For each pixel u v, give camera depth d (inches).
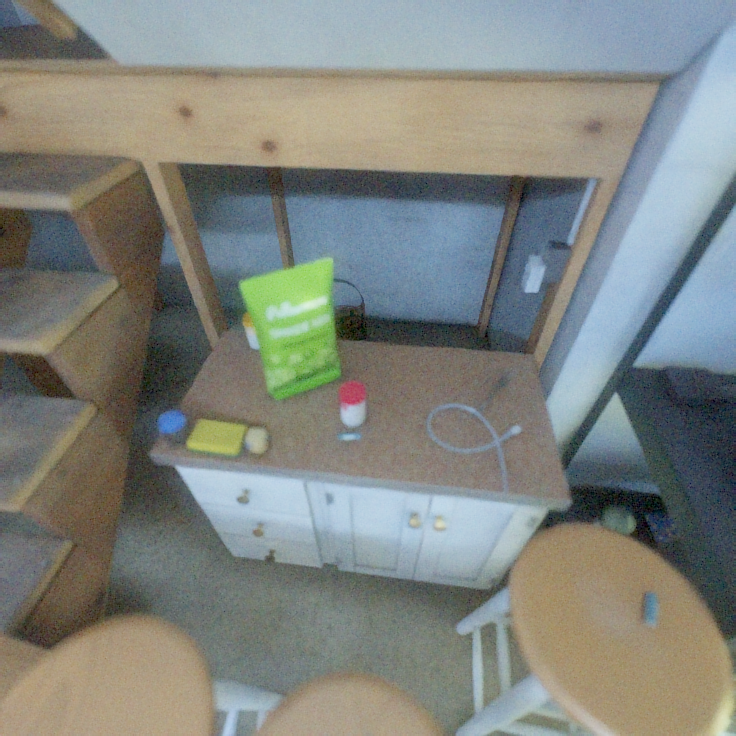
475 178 70.96
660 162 30.69
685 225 33.50
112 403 39.41
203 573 54.91
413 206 75.80
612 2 23.41
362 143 35.62
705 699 22.56
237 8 26.01
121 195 38.22
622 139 32.94
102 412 38.20
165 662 23.91
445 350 43.95
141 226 41.37
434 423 36.70
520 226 70.22
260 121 35.42
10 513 61.26
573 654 24.13
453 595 52.81
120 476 41.47
